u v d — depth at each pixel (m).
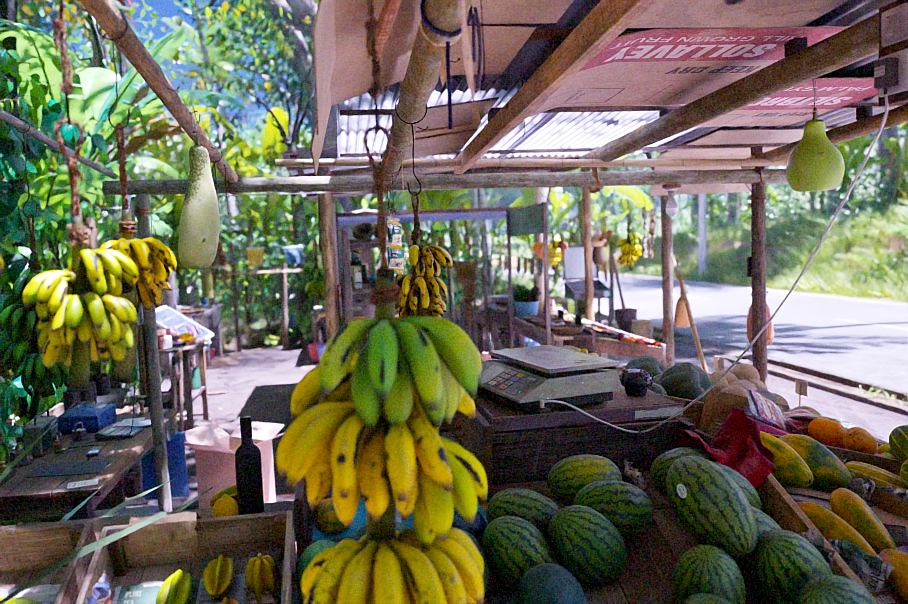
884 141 21.226
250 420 1.941
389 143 1.177
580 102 2.575
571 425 2.241
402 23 1.635
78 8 21.908
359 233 5.224
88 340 1.245
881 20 1.597
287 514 1.684
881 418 6.207
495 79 2.383
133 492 5.052
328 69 1.530
